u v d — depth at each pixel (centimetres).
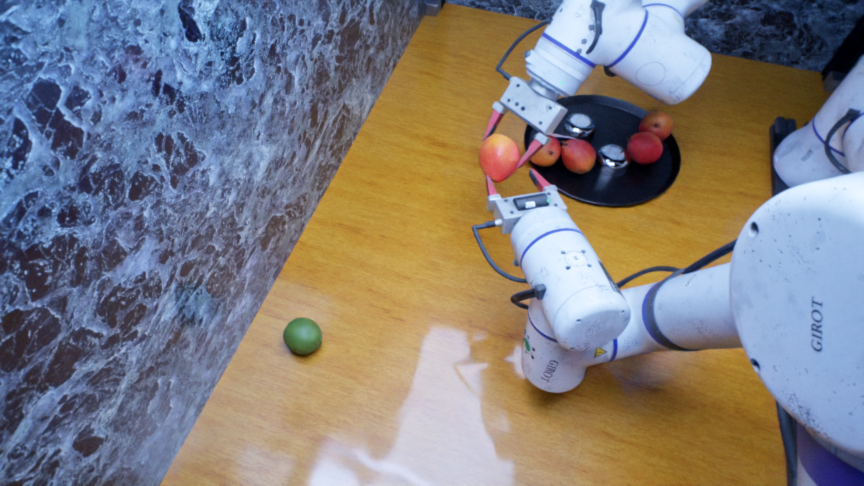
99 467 71.3
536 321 76.6
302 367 98.1
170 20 62.4
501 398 95.1
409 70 145.9
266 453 89.6
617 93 141.2
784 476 88.3
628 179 124.1
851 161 97.5
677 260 111.8
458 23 158.2
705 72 85.9
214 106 74.4
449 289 107.5
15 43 46.1
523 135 132.2
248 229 92.3
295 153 102.0
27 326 54.7
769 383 30.1
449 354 99.7
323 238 114.3
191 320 82.9
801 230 26.1
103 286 63.2
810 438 30.3
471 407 94.2
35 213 52.1
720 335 61.9
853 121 99.0
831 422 26.5
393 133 132.3
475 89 141.7
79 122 54.2
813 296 26.1
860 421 25.0
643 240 114.6
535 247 75.1
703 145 130.6
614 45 83.8
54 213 54.1
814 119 112.3
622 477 87.9
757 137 132.2
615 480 87.7
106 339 66.0
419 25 157.5
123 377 71.0
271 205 98.1
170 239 72.8
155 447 82.7
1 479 56.7
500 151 93.2
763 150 129.8
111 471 73.9
